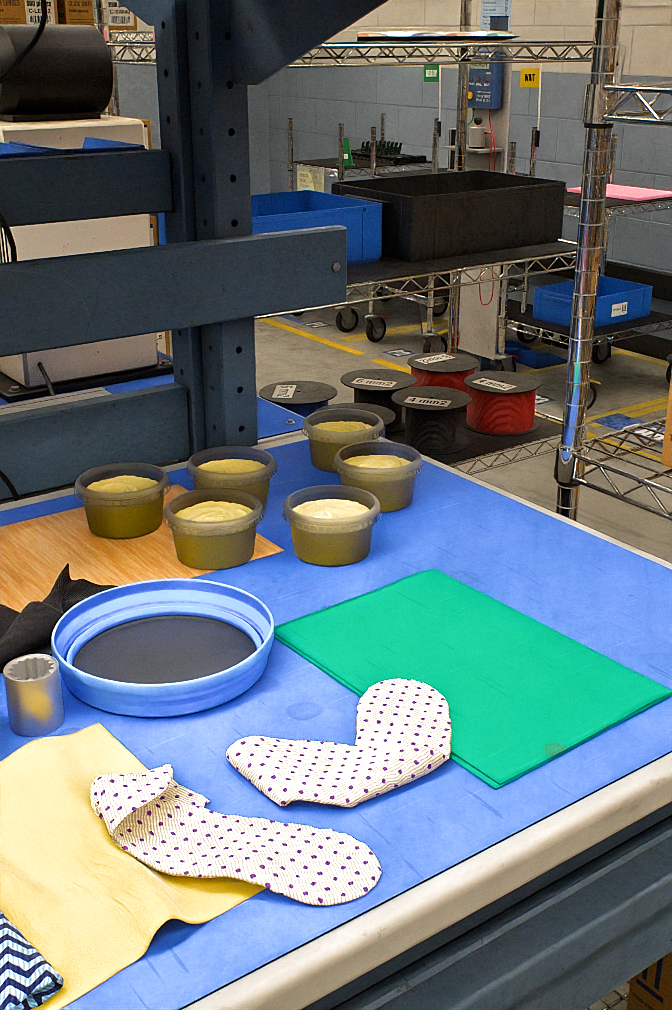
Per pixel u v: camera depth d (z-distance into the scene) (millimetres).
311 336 5634
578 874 855
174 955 647
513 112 5657
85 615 979
